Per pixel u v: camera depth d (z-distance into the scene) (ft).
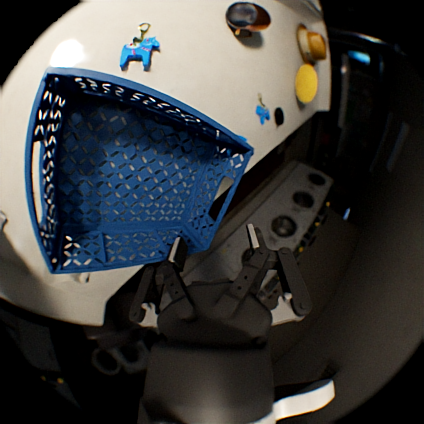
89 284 0.859
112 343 2.581
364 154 11.118
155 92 0.331
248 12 0.325
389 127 4.591
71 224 0.580
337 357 1.505
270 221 6.849
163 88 0.611
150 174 0.865
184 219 1.273
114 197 0.757
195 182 1.164
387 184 4.757
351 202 15.184
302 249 7.344
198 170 1.125
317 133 11.699
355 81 5.809
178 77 0.615
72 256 0.445
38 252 0.406
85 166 0.535
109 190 0.712
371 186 8.288
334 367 1.161
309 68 1.013
